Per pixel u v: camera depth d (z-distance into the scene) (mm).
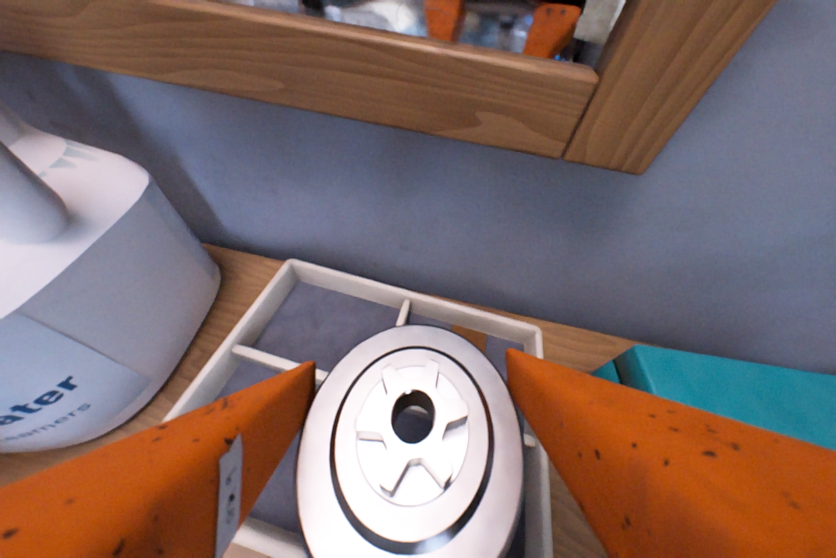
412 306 258
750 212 180
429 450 72
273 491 172
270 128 203
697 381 169
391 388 83
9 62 205
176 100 201
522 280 272
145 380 189
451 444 80
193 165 245
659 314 269
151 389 196
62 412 153
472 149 185
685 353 181
